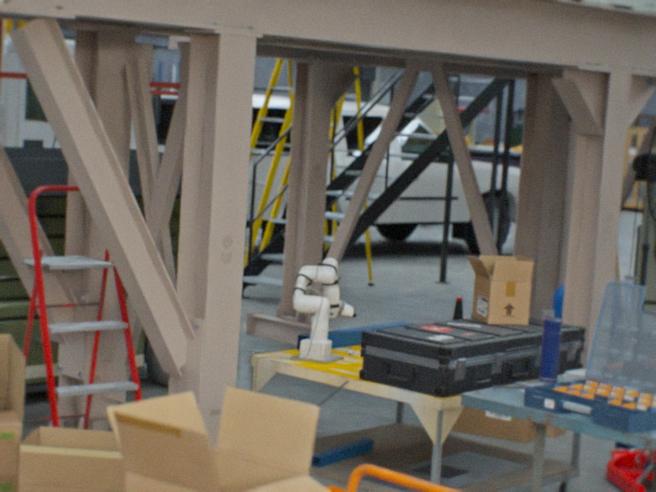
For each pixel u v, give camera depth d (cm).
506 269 671.5
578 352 686.5
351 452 689.7
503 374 641.0
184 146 643.0
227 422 342.4
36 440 592.5
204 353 638.5
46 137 1358.3
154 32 708.0
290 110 1427.8
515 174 1831.0
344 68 1126.5
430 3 732.9
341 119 1630.0
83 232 712.9
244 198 644.7
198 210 652.0
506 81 1431.2
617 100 844.4
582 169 861.3
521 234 967.9
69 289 692.5
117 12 596.0
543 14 800.8
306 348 676.5
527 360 654.0
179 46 1006.4
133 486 318.4
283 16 662.2
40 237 681.5
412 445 721.9
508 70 1272.9
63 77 581.0
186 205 646.8
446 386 611.0
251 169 1526.5
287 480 320.9
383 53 822.9
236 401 341.6
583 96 823.7
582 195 864.3
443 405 610.5
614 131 845.9
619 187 856.4
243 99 637.4
